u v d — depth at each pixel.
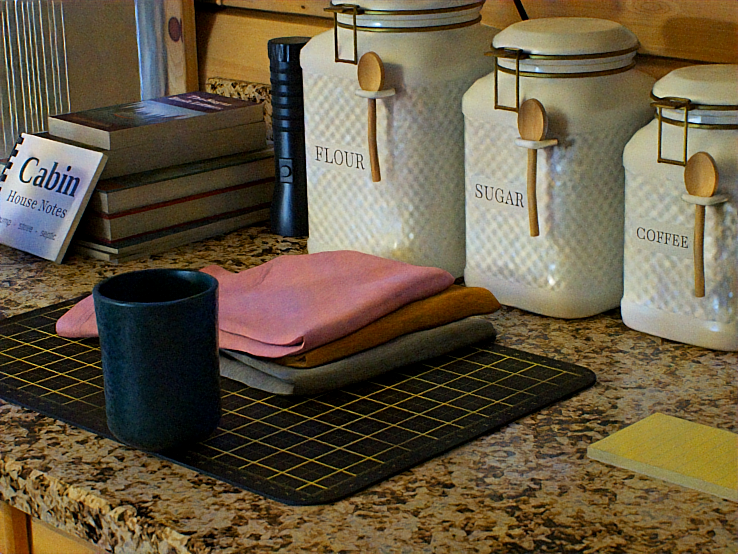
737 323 1.260
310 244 1.513
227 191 1.638
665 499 1.026
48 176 1.596
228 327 1.258
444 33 1.420
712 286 1.260
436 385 1.215
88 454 1.118
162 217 1.595
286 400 1.195
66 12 1.819
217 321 1.102
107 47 1.857
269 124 1.799
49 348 1.316
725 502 1.020
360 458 1.093
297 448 1.112
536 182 1.336
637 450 1.080
